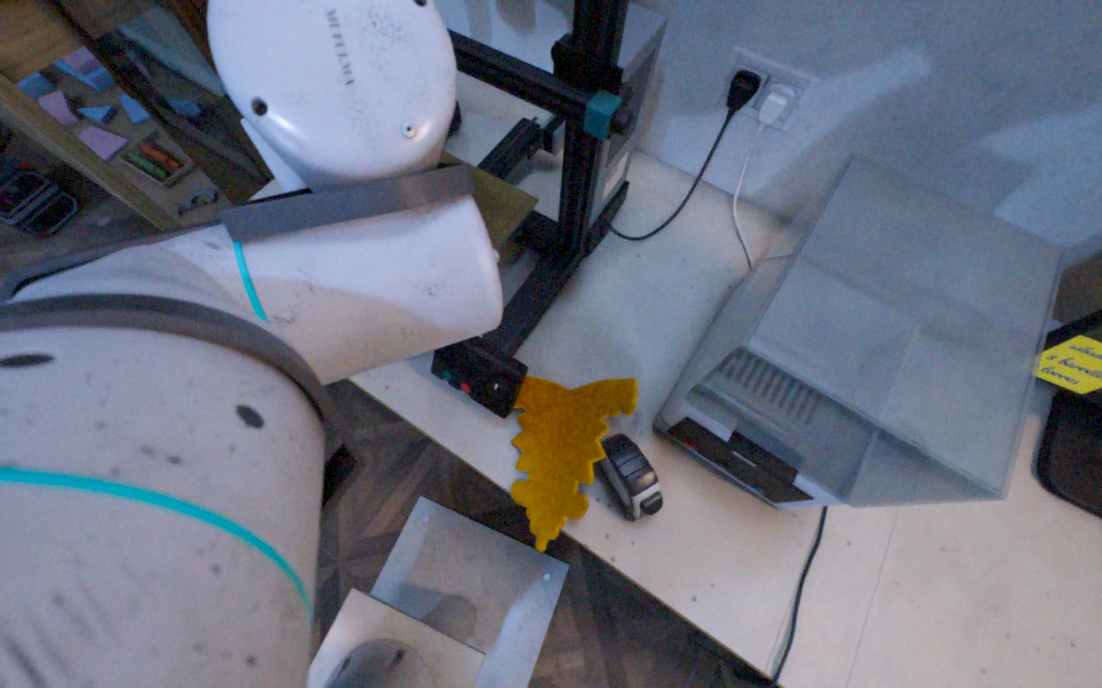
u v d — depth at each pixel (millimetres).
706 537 499
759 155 635
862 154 557
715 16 529
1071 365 451
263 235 188
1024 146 462
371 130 178
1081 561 496
